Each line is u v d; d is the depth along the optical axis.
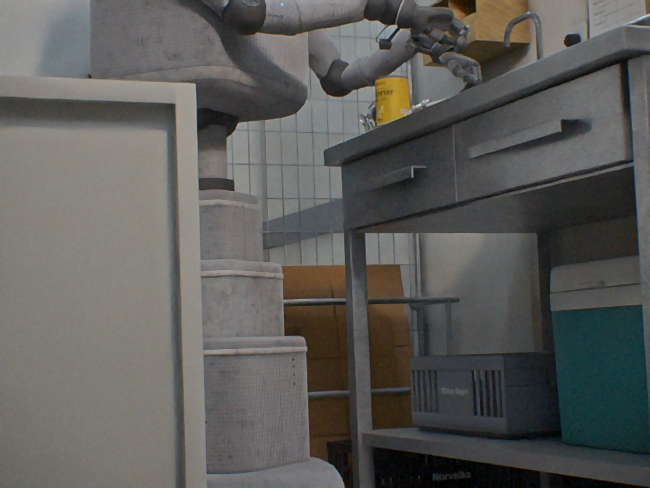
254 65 2.657
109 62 2.668
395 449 2.743
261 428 2.591
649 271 1.888
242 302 2.637
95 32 2.695
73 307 1.488
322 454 3.492
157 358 1.518
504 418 2.516
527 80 2.134
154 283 1.526
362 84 3.040
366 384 2.923
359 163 2.866
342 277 3.712
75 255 1.494
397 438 2.727
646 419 2.108
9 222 1.470
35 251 1.478
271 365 2.646
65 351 1.479
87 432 1.480
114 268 1.510
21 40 3.039
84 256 1.498
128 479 1.492
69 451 1.470
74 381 1.480
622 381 2.174
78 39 3.091
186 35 2.581
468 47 3.287
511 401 2.520
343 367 3.595
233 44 2.590
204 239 2.670
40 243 1.481
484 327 3.495
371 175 2.804
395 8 2.620
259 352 2.602
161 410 1.514
